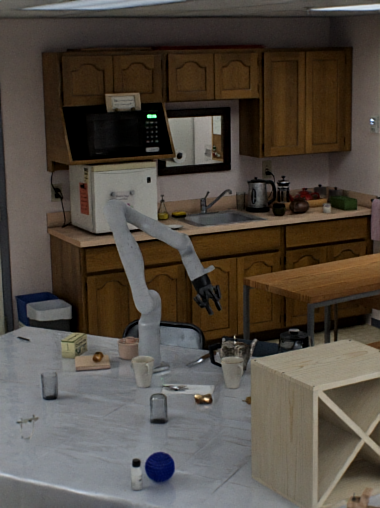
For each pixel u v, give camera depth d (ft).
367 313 24.863
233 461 10.978
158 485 10.409
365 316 25.204
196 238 22.154
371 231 24.143
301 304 23.824
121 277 21.457
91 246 21.088
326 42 25.254
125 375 13.954
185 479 10.542
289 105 23.852
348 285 15.575
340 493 10.001
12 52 21.568
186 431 11.866
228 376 13.249
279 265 23.307
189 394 13.127
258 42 24.343
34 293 22.662
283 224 23.077
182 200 24.032
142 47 21.929
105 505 10.189
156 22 23.009
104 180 21.220
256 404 10.299
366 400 10.144
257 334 23.710
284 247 23.373
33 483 10.584
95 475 10.683
